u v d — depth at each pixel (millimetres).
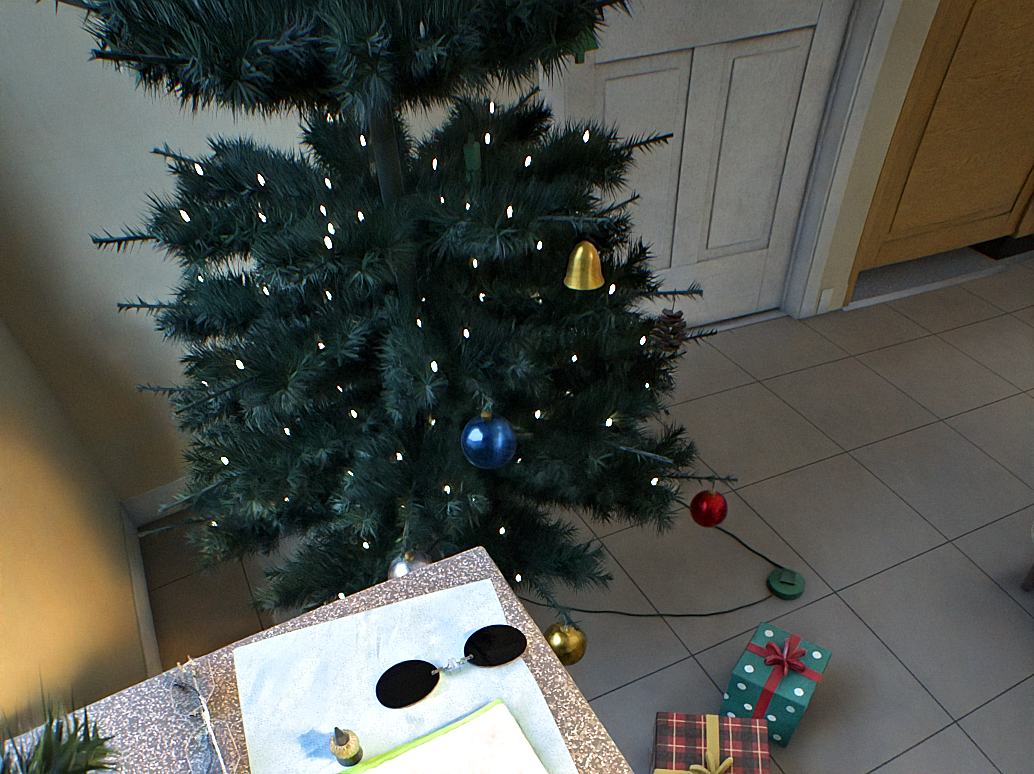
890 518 1715
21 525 1003
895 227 2186
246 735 531
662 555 1655
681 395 2030
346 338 859
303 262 645
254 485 930
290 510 1131
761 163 1869
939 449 1877
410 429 1014
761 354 2163
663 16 1482
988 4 1760
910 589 1579
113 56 550
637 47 1506
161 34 603
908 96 1821
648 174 1760
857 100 1756
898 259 2302
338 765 514
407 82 609
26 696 816
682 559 1646
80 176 1194
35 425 1246
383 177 845
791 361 2139
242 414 1097
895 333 2249
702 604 1567
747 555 1649
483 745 509
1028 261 2578
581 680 1463
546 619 1557
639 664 1481
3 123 1110
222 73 594
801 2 1591
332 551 1103
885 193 2059
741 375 2091
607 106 1579
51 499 1189
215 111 1212
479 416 783
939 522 1706
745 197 1935
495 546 1047
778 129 1809
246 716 541
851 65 1714
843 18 1662
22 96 1099
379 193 906
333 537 1116
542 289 905
